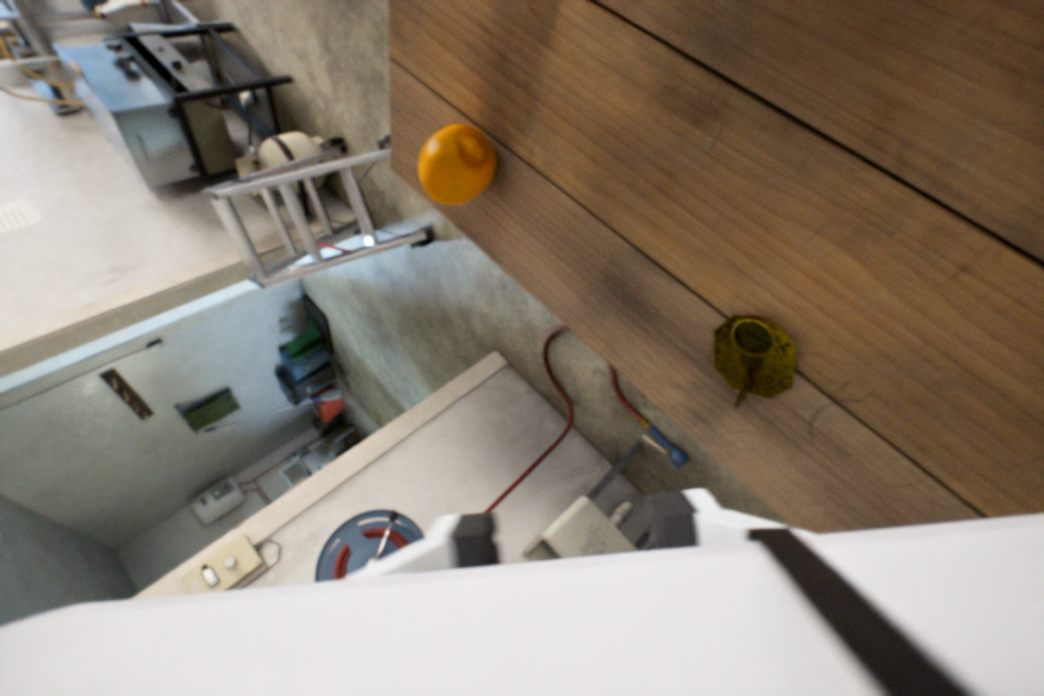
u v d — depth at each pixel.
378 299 3.223
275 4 2.287
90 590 3.941
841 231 0.301
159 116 2.212
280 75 2.616
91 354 3.360
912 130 0.254
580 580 0.068
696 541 0.105
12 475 3.551
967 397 0.298
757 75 0.292
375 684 0.053
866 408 0.346
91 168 2.578
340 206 2.834
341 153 2.480
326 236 2.477
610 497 2.097
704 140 0.334
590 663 0.052
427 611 0.065
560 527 1.648
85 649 0.068
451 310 2.558
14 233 2.229
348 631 0.063
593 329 0.516
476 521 0.118
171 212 2.517
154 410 4.125
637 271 0.433
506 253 0.558
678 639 0.053
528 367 2.290
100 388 3.592
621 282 0.454
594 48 0.357
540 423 2.244
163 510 5.183
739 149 0.320
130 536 5.073
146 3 2.796
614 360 0.516
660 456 1.912
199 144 2.406
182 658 0.063
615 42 0.344
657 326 0.449
